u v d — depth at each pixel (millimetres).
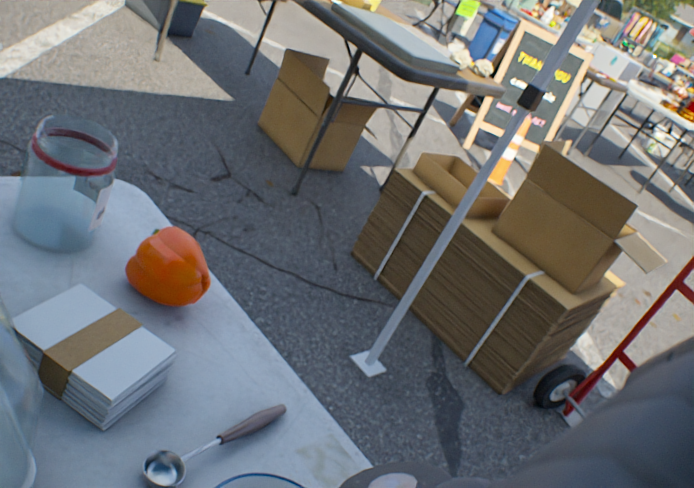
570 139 6675
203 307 750
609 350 2948
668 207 6028
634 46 10289
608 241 2096
